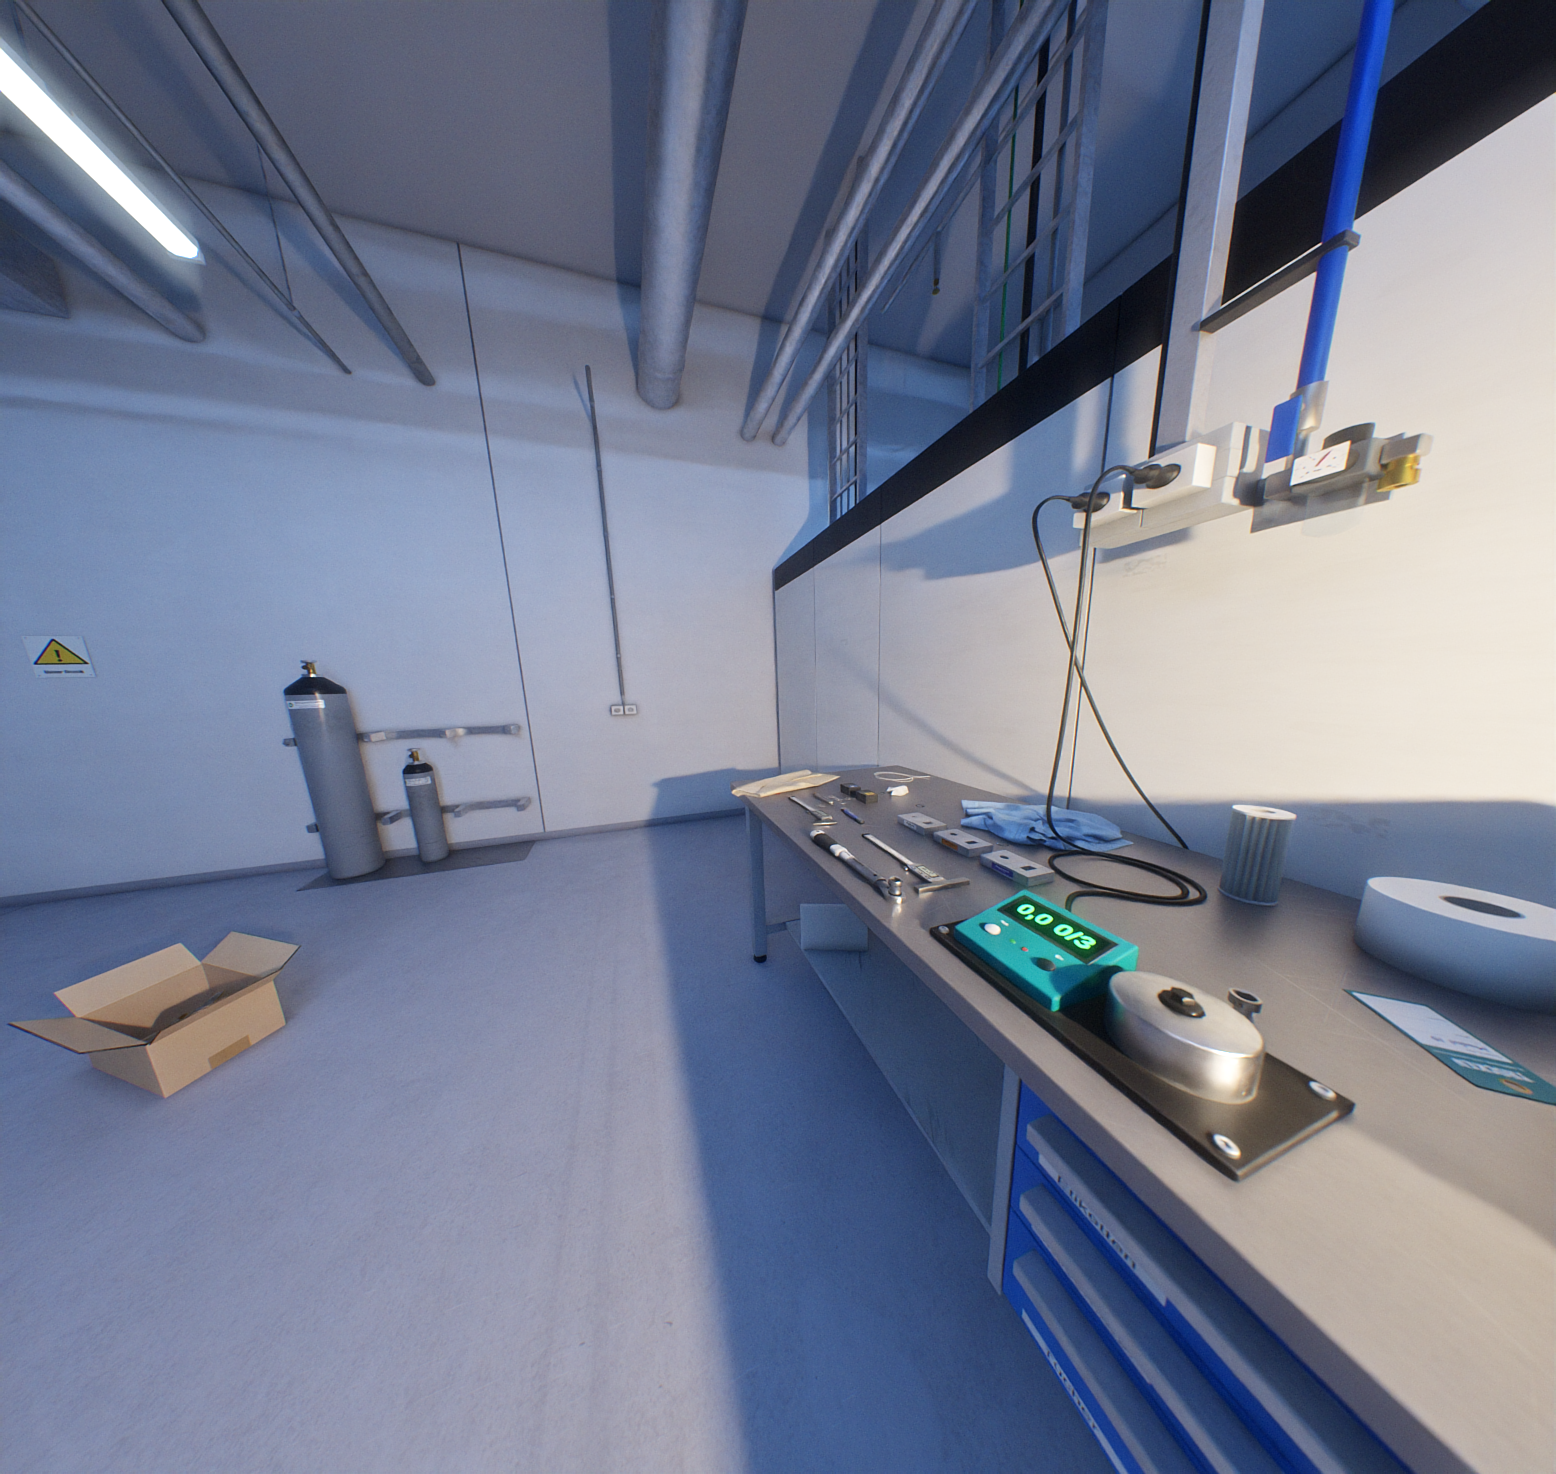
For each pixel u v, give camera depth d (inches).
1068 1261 13.97
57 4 52.12
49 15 52.93
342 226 76.10
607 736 105.00
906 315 100.20
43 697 74.64
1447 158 19.44
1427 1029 14.46
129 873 82.06
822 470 110.22
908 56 58.48
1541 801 18.81
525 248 82.53
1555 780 18.48
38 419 69.22
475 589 91.46
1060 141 41.20
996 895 24.17
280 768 86.43
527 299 85.84
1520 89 17.81
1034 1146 14.83
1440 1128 11.41
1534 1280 8.56
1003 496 42.92
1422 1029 14.47
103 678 76.51
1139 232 82.77
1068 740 38.95
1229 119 21.89
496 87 60.36
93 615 74.82
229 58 40.42
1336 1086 12.63
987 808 37.12
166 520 75.58
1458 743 20.57
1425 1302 8.31
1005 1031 14.91
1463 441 19.72
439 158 68.22
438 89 60.40
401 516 85.54
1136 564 32.55
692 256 62.63
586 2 53.10
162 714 79.69
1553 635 18.23
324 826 82.12
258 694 83.43
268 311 75.08
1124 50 58.49
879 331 104.59
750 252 84.51
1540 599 18.42
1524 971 15.07
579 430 92.37
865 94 62.16
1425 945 16.73
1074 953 16.65
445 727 94.09
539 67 58.54
